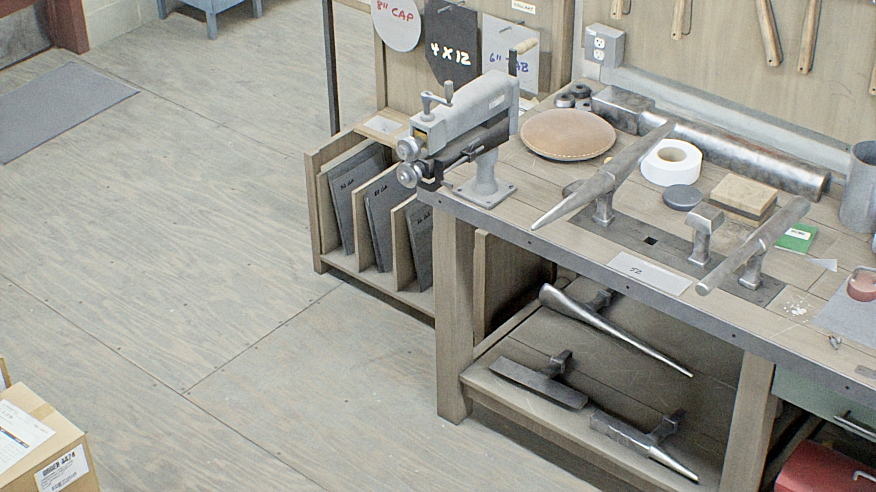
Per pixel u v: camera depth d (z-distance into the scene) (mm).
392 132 4275
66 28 5844
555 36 3755
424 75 4219
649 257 3097
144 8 6095
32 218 4796
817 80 3297
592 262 3087
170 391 4010
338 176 4314
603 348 3850
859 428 2801
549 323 3947
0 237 4697
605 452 3496
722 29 3417
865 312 2915
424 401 3970
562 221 3222
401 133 4269
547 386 3669
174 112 5432
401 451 3795
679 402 3653
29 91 5599
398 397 3986
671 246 3134
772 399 3035
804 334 2856
